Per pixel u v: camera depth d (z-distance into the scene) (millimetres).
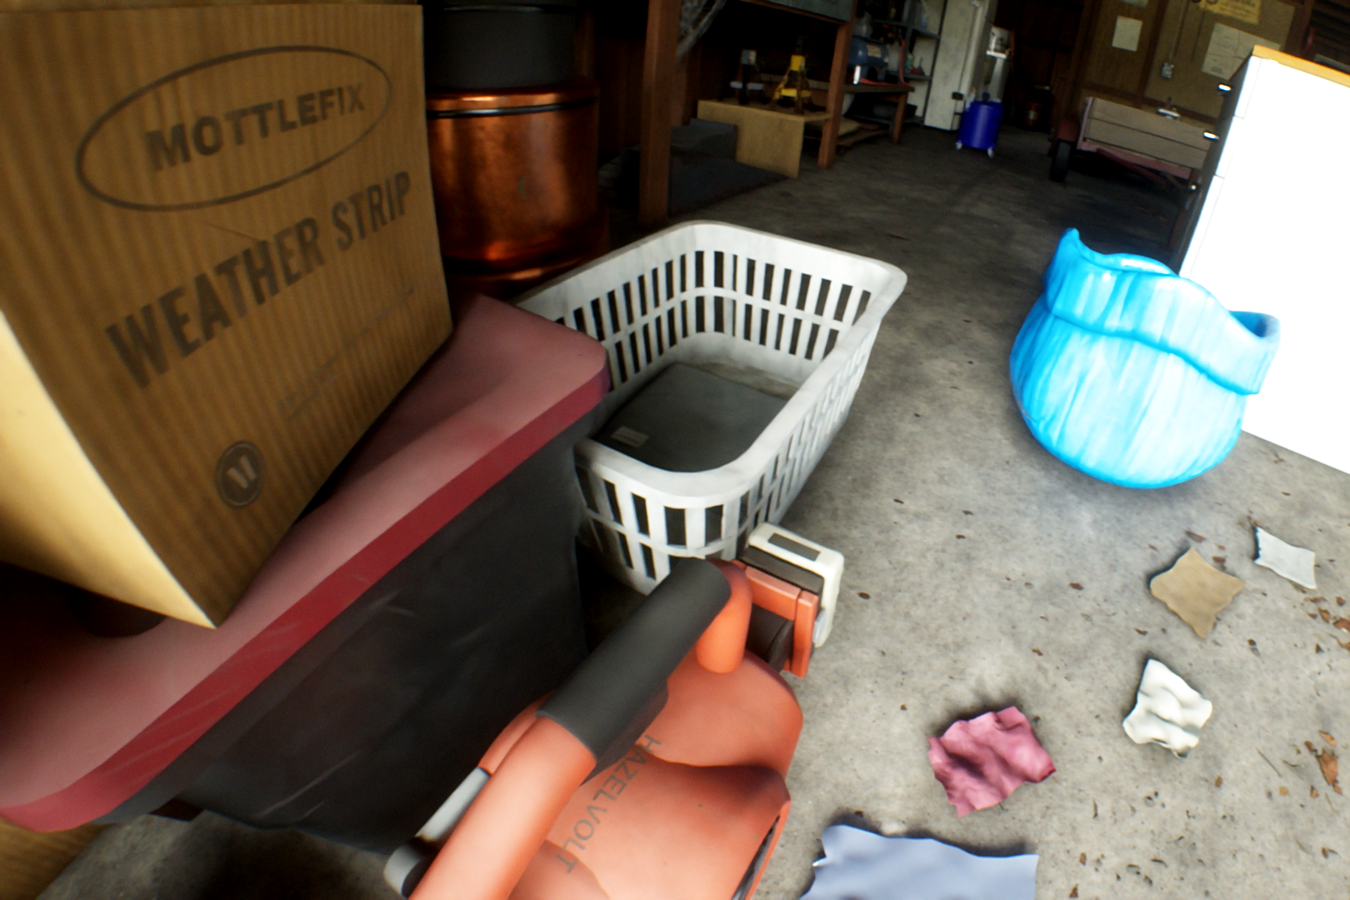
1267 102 902
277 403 157
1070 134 3372
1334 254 924
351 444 208
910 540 728
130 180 83
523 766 147
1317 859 347
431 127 584
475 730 283
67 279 66
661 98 1429
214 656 102
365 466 212
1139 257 1059
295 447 167
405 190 244
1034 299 1607
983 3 4473
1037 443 977
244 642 113
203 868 163
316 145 168
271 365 153
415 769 224
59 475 70
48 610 77
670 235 879
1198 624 633
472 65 605
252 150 132
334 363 195
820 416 706
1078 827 403
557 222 774
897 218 2114
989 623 622
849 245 1744
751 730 286
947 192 2691
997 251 1962
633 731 209
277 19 128
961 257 1828
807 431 659
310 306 176
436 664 236
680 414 814
